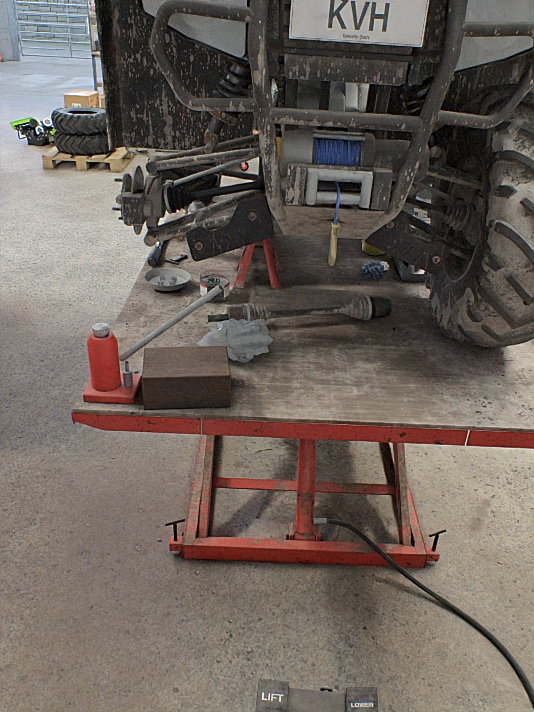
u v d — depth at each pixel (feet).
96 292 12.957
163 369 4.684
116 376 4.788
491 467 8.645
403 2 3.425
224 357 4.880
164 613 6.384
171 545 6.955
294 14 3.455
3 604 6.387
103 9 5.652
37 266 13.993
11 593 6.506
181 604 6.487
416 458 8.739
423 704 5.684
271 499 7.896
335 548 6.955
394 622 6.419
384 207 3.990
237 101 3.765
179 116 6.322
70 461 8.344
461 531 7.570
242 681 5.793
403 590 6.772
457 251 5.468
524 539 7.504
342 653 6.088
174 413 4.710
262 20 3.467
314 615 6.447
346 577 6.888
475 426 4.745
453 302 5.457
